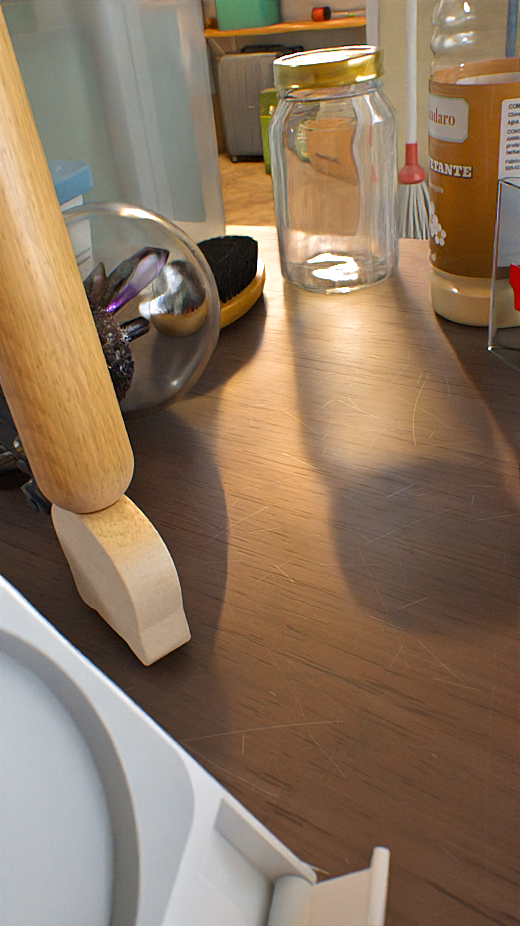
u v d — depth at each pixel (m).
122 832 0.108
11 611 0.105
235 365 0.425
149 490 0.332
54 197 0.200
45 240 0.197
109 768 0.111
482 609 0.252
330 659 0.242
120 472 0.227
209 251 0.489
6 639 0.105
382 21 1.821
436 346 0.416
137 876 0.104
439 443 0.337
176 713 0.231
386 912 0.177
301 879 0.131
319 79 0.432
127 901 0.103
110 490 0.227
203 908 0.111
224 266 0.465
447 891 0.179
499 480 0.309
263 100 3.919
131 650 0.255
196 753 0.219
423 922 0.174
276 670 0.241
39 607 0.277
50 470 0.221
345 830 0.195
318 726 0.221
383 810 0.198
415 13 1.705
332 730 0.220
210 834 0.118
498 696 0.223
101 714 0.110
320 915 0.125
